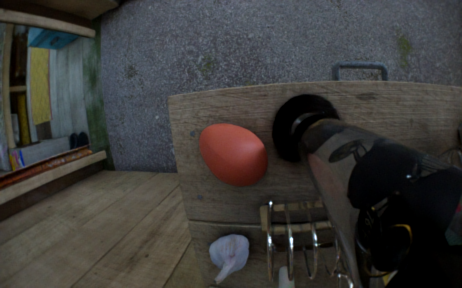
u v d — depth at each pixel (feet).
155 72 3.654
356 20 2.695
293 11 2.918
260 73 3.274
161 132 3.887
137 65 3.705
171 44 3.473
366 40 2.737
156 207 2.494
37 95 4.780
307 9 2.856
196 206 0.841
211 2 3.156
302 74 3.132
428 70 2.486
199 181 0.810
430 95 0.531
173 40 3.449
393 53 2.649
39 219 1.844
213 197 0.813
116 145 4.226
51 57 4.300
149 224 2.076
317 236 0.753
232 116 0.725
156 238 1.813
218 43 3.303
